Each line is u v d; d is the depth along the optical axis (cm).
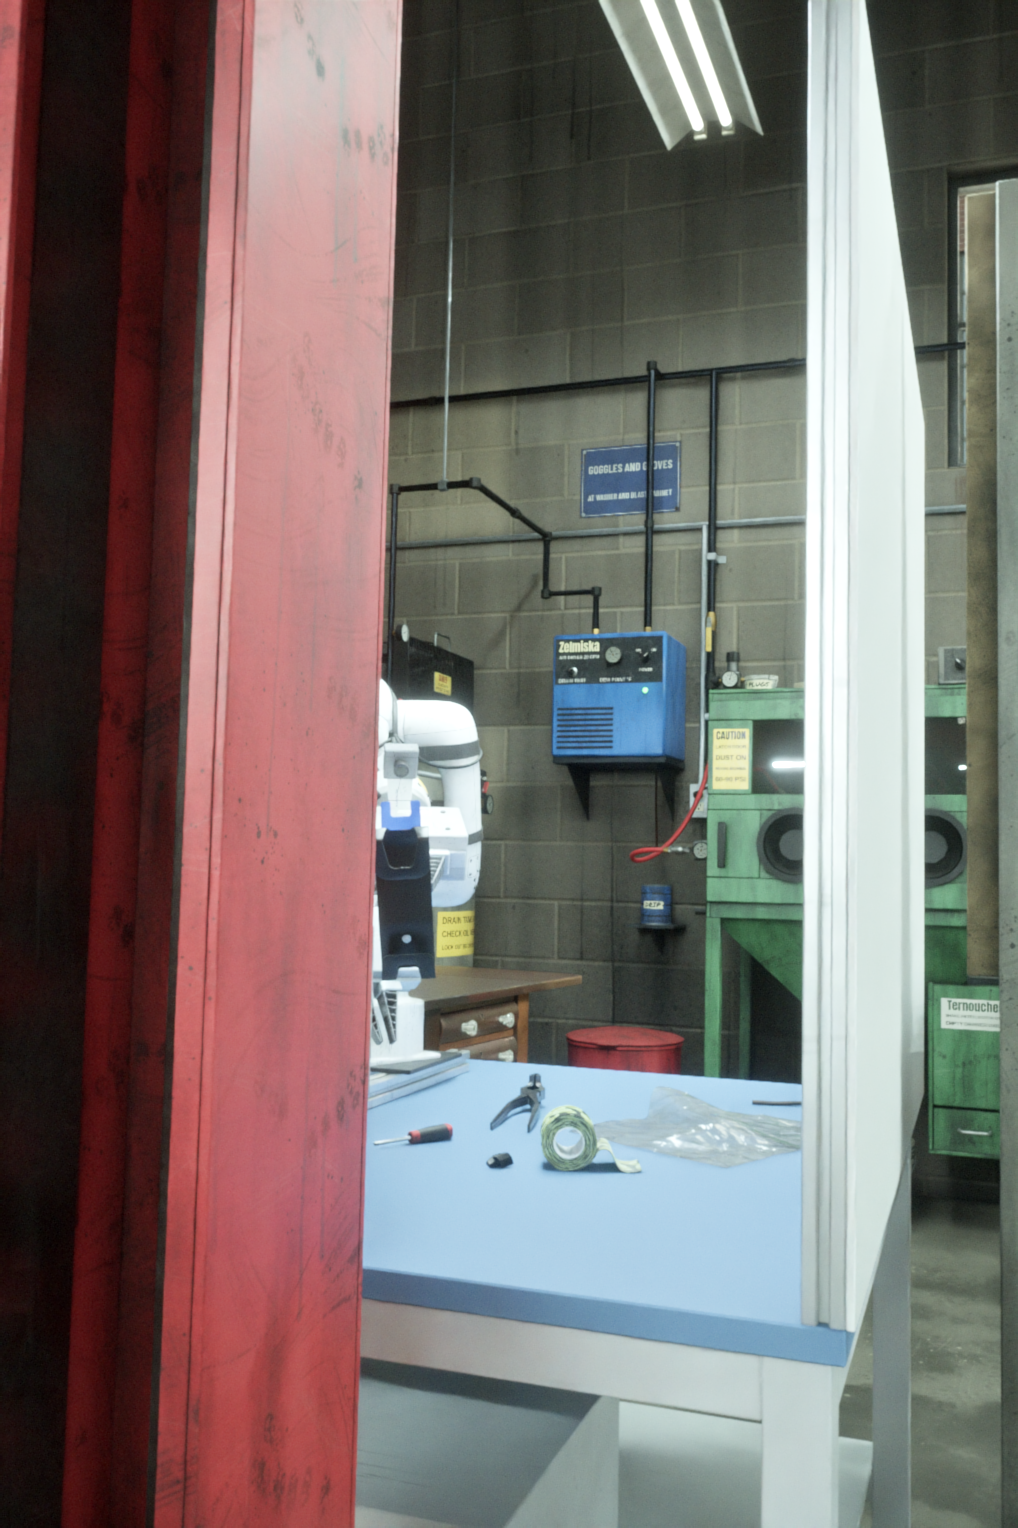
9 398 78.6
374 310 85.1
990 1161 409.6
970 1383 263.9
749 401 454.1
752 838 376.3
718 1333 90.8
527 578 476.8
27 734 79.6
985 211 137.2
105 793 86.9
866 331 98.6
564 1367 95.1
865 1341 286.1
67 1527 83.0
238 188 71.0
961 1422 245.1
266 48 72.6
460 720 175.5
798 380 449.0
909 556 153.0
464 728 175.5
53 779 81.7
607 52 482.6
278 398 73.7
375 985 153.4
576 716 434.9
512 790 472.5
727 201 462.4
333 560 79.7
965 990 364.2
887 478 119.2
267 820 72.4
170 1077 84.8
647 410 450.3
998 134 432.9
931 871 364.0
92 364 85.4
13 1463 78.2
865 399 97.6
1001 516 132.4
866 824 97.2
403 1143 143.2
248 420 70.8
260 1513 71.5
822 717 92.4
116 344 88.1
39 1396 80.3
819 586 92.5
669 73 358.7
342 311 80.9
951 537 428.0
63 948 82.5
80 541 84.2
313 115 77.6
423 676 453.5
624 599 463.8
